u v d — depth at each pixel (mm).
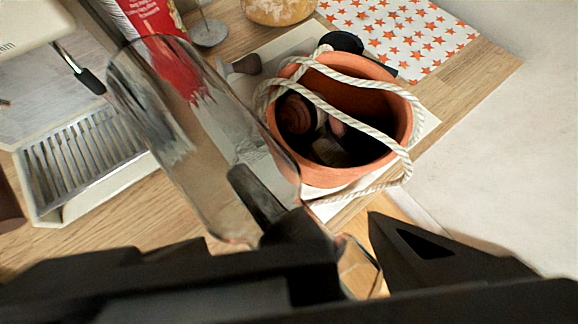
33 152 316
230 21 510
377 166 220
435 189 934
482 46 477
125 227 326
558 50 425
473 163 716
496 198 723
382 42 481
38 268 57
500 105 558
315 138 320
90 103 339
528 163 584
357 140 369
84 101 332
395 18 512
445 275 64
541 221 647
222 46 477
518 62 458
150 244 317
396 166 365
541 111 500
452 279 62
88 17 264
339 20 510
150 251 82
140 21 250
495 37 489
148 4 242
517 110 535
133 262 59
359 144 365
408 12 521
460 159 747
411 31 495
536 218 654
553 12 403
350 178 258
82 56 288
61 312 51
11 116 288
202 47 476
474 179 749
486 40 484
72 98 318
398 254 76
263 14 450
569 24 397
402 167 364
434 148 810
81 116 339
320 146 277
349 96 334
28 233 323
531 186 612
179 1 498
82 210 320
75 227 327
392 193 1206
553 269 706
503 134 592
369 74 285
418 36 488
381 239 90
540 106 496
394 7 528
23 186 301
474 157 701
